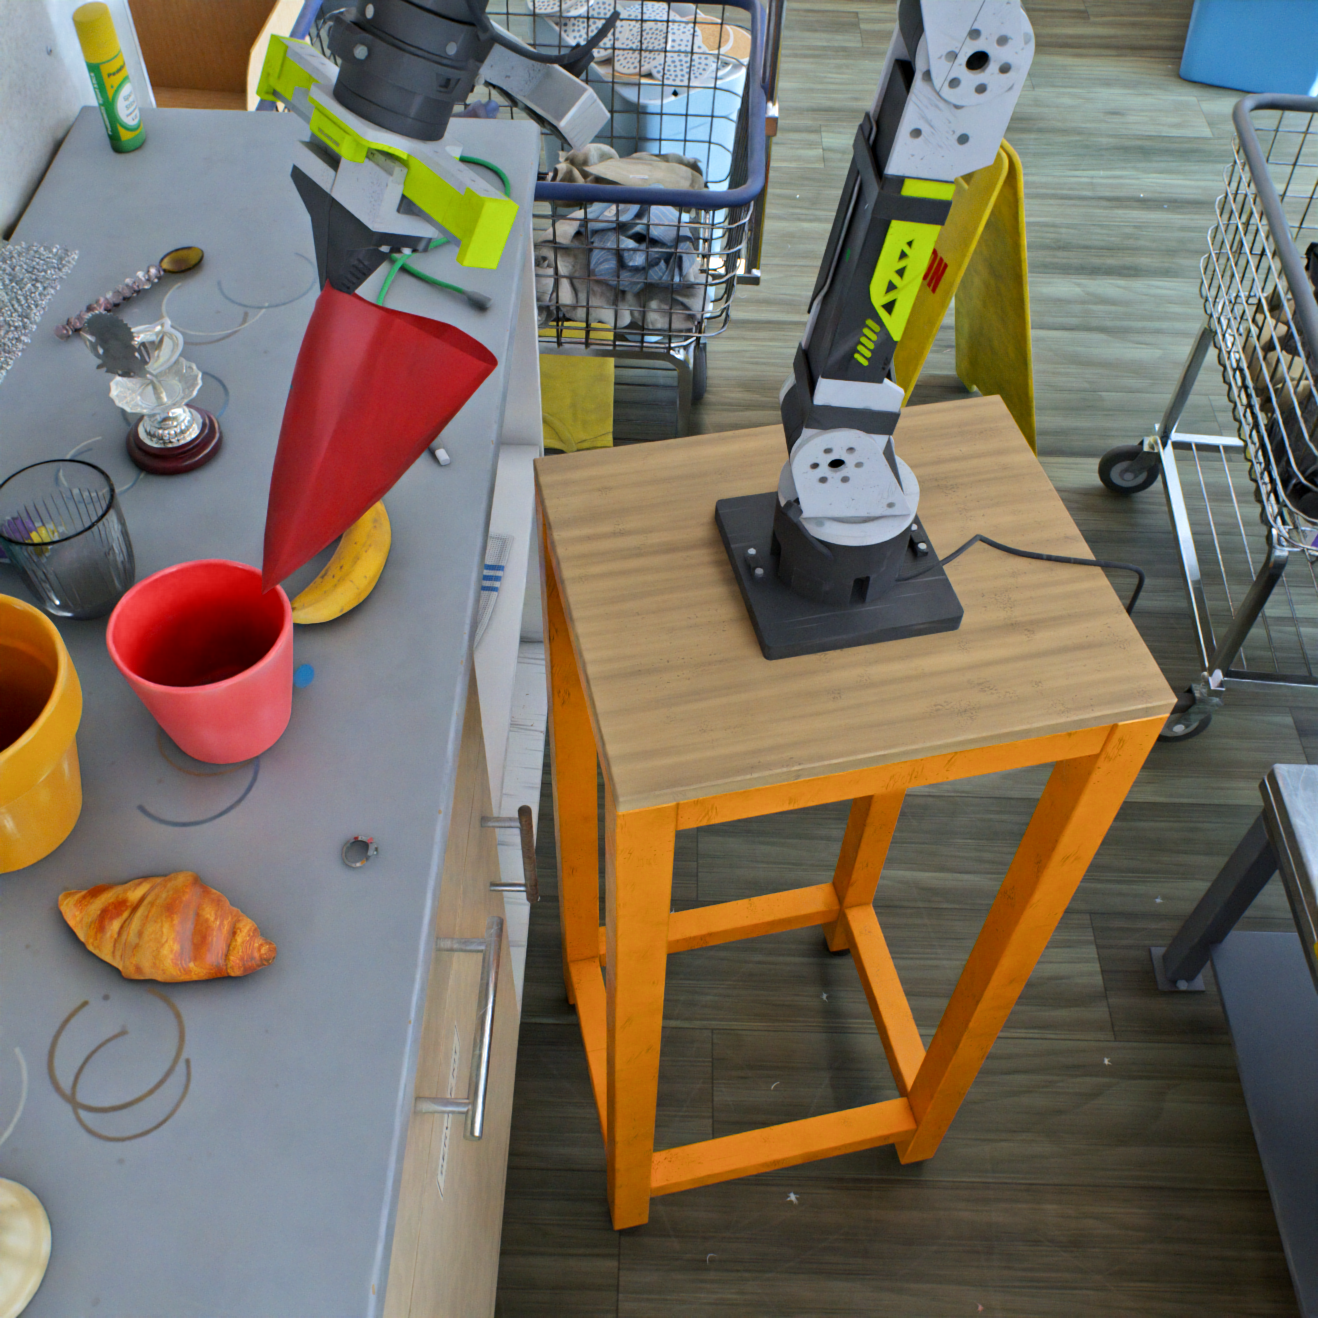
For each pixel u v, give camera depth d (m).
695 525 0.999
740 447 1.054
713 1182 1.490
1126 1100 1.668
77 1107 0.729
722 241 2.784
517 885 1.238
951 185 0.700
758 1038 1.707
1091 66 3.275
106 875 0.818
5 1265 0.660
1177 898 1.847
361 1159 0.716
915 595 0.941
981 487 1.032
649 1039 1.145
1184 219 2.874
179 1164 0.712
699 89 2.198
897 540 0.900
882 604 0.935
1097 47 3.335
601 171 2.013
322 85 0.660
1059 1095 1.670
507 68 0.680
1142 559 2.246
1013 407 2.304
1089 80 3.232
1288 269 1.606
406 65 0.623
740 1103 1.654
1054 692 0.909
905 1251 1.551
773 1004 1.736
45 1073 0.741
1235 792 1.959
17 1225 0.674
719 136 2.306
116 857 0.826
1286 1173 1.506
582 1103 1.650
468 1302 1.175
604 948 1.629
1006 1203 1.587
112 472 1.036
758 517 0.985
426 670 0.923
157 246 1.219
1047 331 2.623
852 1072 1.682
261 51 2.698
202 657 0.895
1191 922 1.692
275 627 0.863
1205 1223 1.578
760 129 1.765
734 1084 1.669
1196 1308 1.520
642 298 1.908
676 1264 1.536
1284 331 1.881
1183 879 1.866
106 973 0.778
